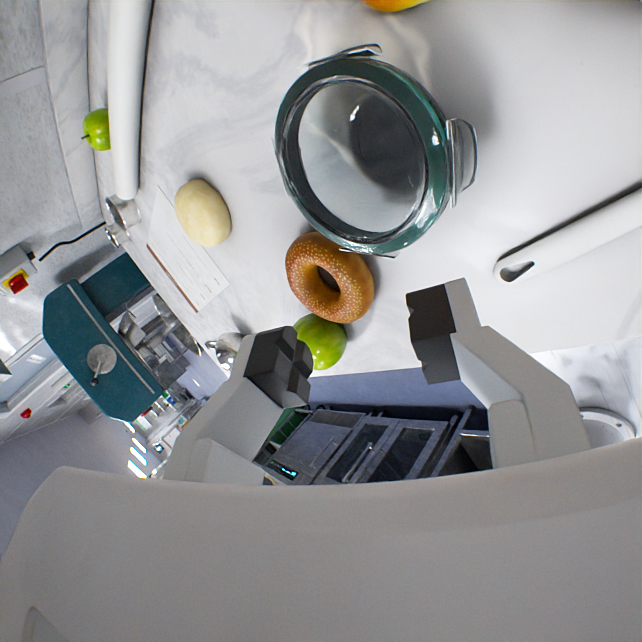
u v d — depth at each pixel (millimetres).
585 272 172
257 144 281
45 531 58
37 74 320
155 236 617
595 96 112
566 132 133
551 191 158
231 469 69
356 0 146
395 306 311
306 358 92
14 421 1932
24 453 2362
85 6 266
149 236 643
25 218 583
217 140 311
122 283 1074
